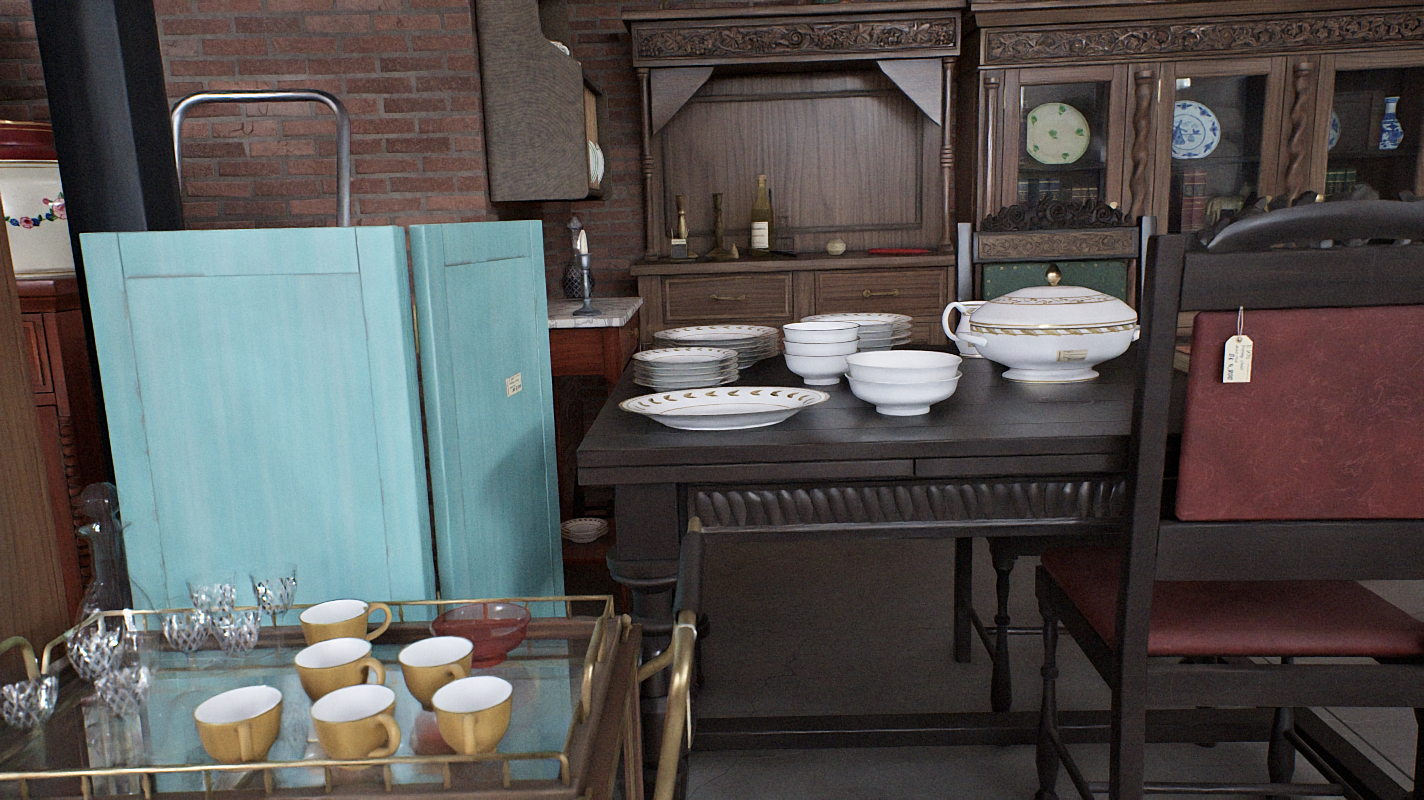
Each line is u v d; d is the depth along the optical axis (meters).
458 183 2.367
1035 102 3.364
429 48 2.313
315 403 1.274
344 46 2.315
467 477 1.397
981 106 3.354
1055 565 1.662
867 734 1.862
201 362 1.266
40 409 1.864
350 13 2.304
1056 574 1.639
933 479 1.398
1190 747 1.993
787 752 2.008
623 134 3.706
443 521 1.348
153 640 1.221
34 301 1.811
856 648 2.464
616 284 3.806
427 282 1.288
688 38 3.348
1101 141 3.679
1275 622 1.403
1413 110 3.360
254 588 1.320
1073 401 1.555
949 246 3.498
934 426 1.410
